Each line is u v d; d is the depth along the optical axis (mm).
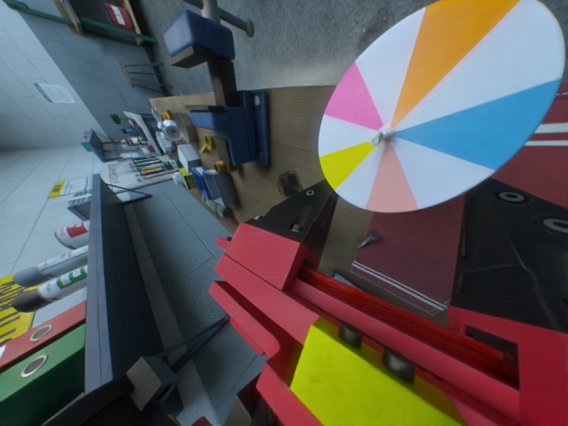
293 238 60
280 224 69
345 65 772
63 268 410
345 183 69
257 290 53
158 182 1180
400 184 53
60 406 242
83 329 245
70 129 2038
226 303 58
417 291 252
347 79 53
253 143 329
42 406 218
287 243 58
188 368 351
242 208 641
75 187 1046
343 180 69
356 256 316
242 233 73
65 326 245
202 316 448
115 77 2138
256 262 61
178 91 2333
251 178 462
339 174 69
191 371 347
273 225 70
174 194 1053
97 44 1892
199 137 589
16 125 1713
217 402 311
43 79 1718
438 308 239
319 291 53
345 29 698
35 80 1681
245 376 348
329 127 65
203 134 548
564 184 109
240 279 59
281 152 319
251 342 68
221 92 249
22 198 897
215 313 458
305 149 273
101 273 329
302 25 806
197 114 251
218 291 63
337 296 54
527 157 116
